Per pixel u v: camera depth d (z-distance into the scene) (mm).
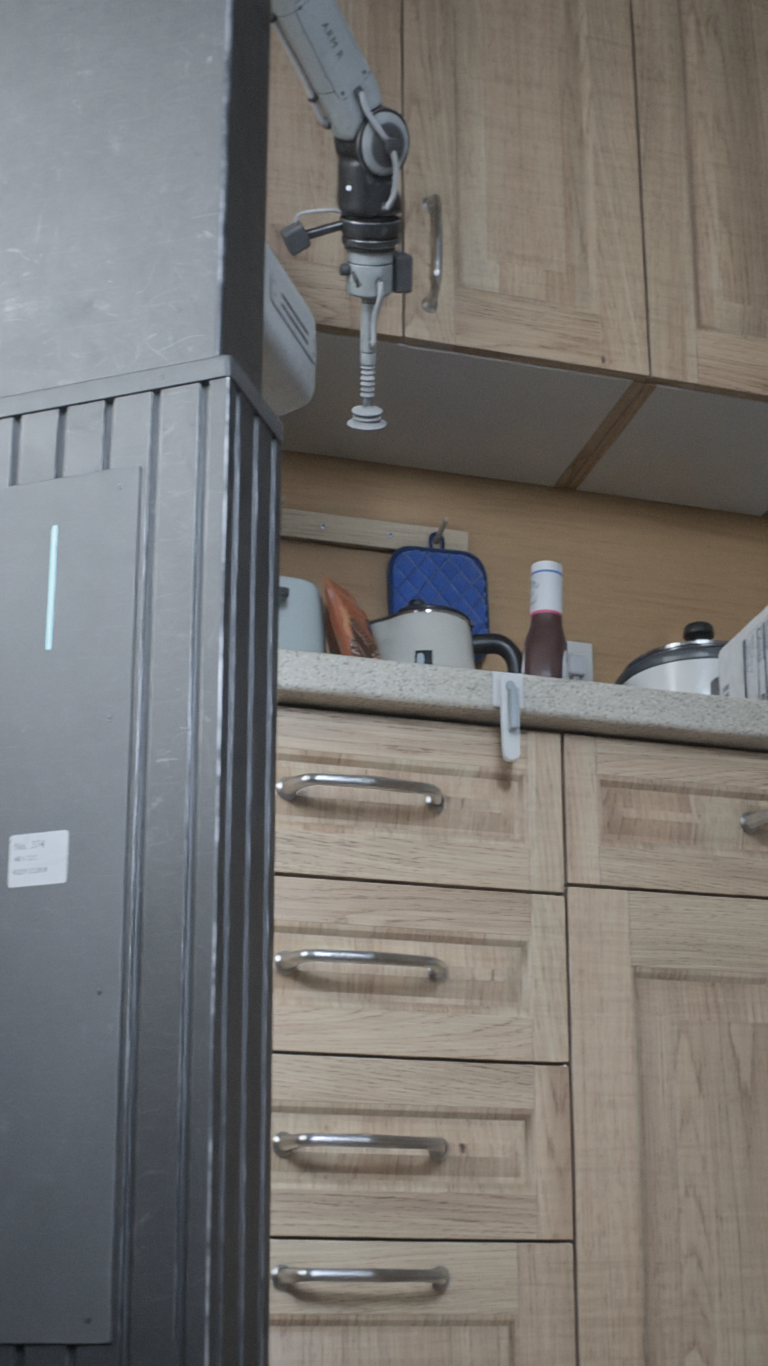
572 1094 1869
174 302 1383
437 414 2541
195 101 1427
